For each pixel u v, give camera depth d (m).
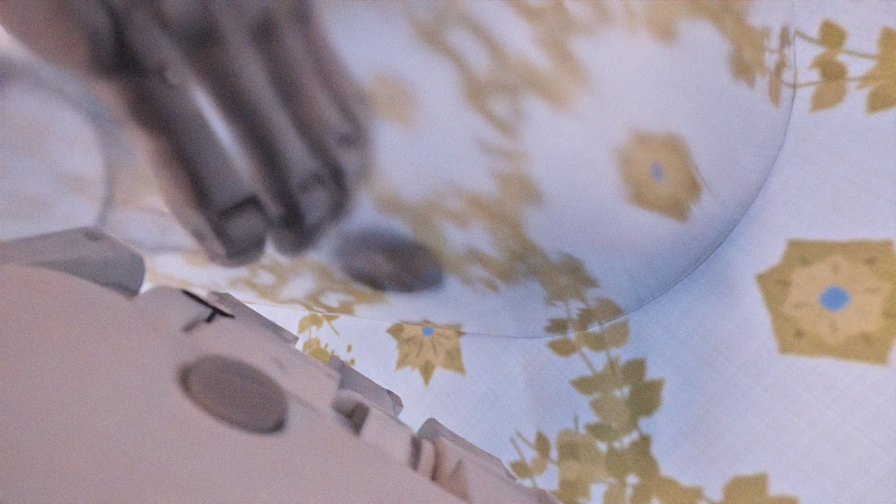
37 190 0.061
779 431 0.163
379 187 0.080
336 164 0.072
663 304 0.192
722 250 0.185
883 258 0.159
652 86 0.097
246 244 0.083
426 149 0.077
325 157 0.070
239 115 0.060
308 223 0.082
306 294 0.112
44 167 0.058
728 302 0.180
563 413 0.204
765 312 0.173
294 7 0.053
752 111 0.138
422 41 0.063
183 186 0.067
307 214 0.080
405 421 0.246
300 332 0.302
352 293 0.115
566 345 0.209
